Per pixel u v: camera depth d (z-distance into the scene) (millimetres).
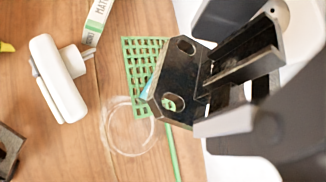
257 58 57
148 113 232
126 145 215
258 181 187
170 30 276
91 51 172
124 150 213
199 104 103
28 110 163
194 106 101
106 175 196
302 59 104
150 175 225
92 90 204
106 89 213
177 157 250
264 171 180
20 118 156
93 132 197
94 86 206
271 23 61
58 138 176
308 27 93
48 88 137
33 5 174
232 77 72
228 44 81
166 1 282
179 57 107
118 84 222
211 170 265
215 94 84
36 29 175
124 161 211
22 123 157
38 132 165
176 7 283
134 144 221
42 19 180
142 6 256
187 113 98
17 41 162
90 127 197
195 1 242
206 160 273
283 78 152
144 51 241
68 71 156
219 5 62
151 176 226
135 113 223
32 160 156
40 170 159
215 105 80
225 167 237
